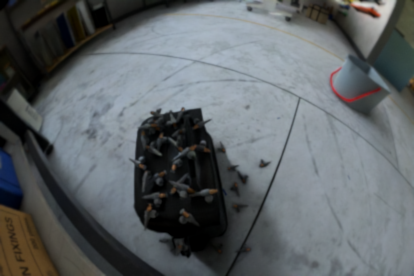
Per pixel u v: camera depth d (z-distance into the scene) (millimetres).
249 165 545
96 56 974
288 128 607
